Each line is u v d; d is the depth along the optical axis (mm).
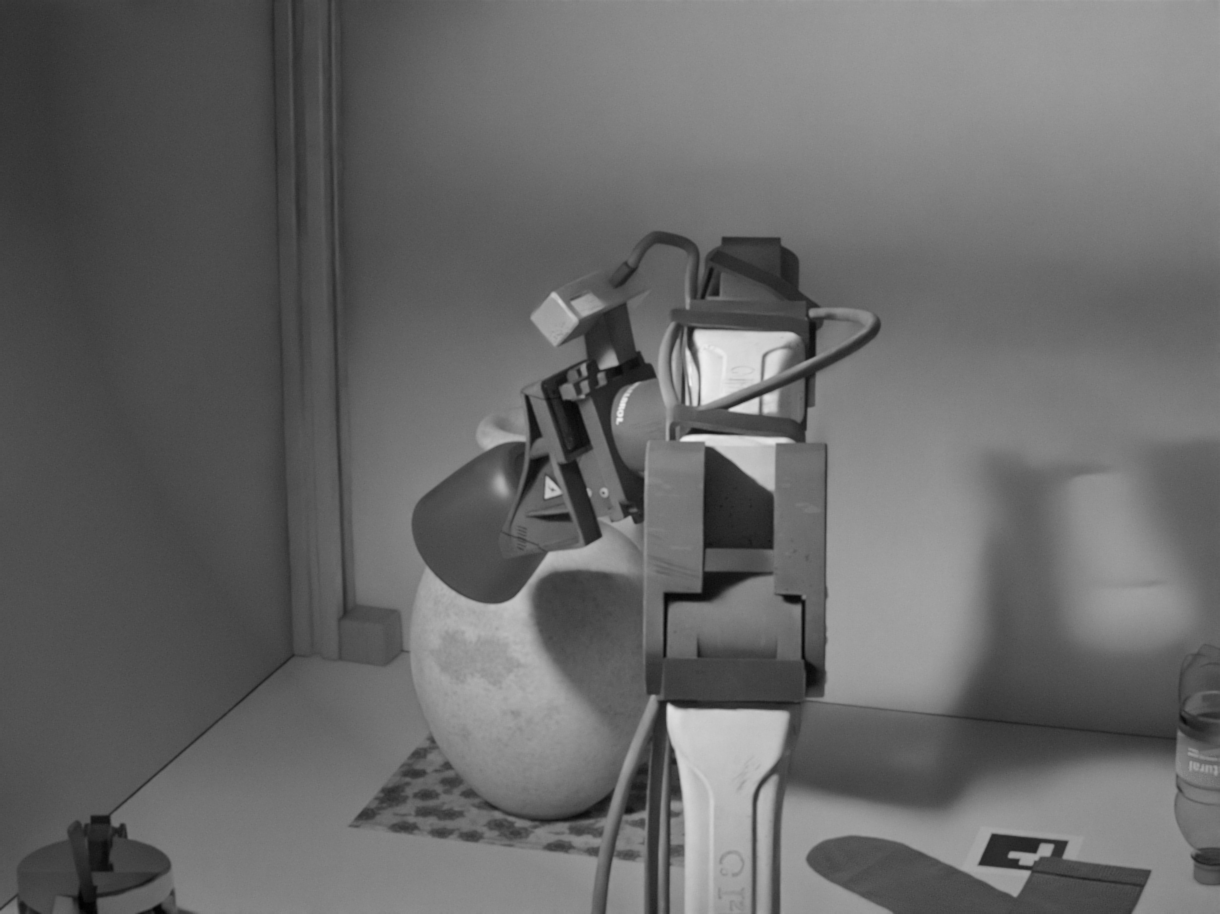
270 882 2001
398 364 2382
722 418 1553
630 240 2322
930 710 2338
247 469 2306
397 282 2370
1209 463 2256
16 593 1948
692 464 1514
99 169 2043
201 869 2013
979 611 2315
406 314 2373
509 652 2042
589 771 2083
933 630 2326
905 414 2300
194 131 2187
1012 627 2312
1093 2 2215
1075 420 2272
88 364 2040
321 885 2001
